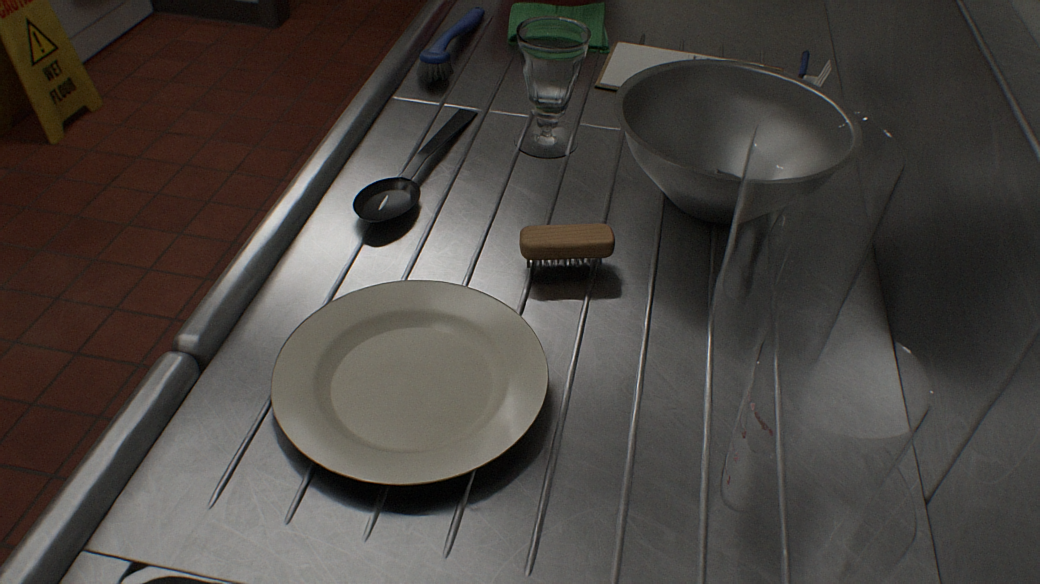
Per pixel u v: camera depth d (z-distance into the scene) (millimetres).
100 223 2285
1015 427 511
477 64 1150
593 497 617
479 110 1052
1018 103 594
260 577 557
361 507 602
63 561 550
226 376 692
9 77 2558
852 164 993
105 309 2028
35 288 2074
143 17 3259
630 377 712
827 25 1308
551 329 753
